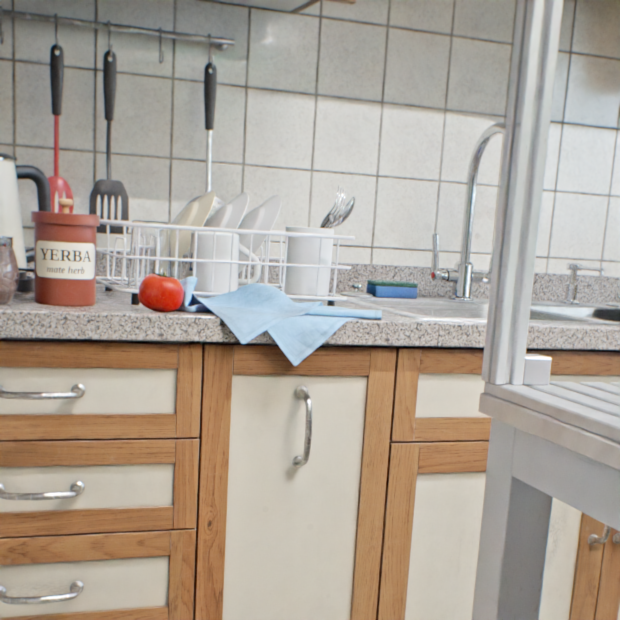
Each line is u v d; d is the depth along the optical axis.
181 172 2.022
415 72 2.145
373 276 2.196
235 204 1.757
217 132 2.029
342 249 2.179
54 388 1.450
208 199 1.726
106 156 1.907
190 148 2.018
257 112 2.048
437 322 1.623
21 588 1.501
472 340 1.641
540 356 0.971
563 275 2.363
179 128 2.001
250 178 2.074
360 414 1.630
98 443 1.484
